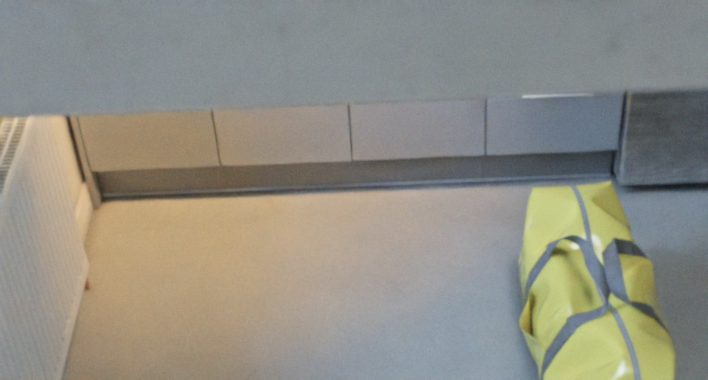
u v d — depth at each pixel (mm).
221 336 3221
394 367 3099
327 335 3202
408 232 3507
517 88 388
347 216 3579
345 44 377
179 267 3444
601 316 2762
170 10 368
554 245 2929
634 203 3551
